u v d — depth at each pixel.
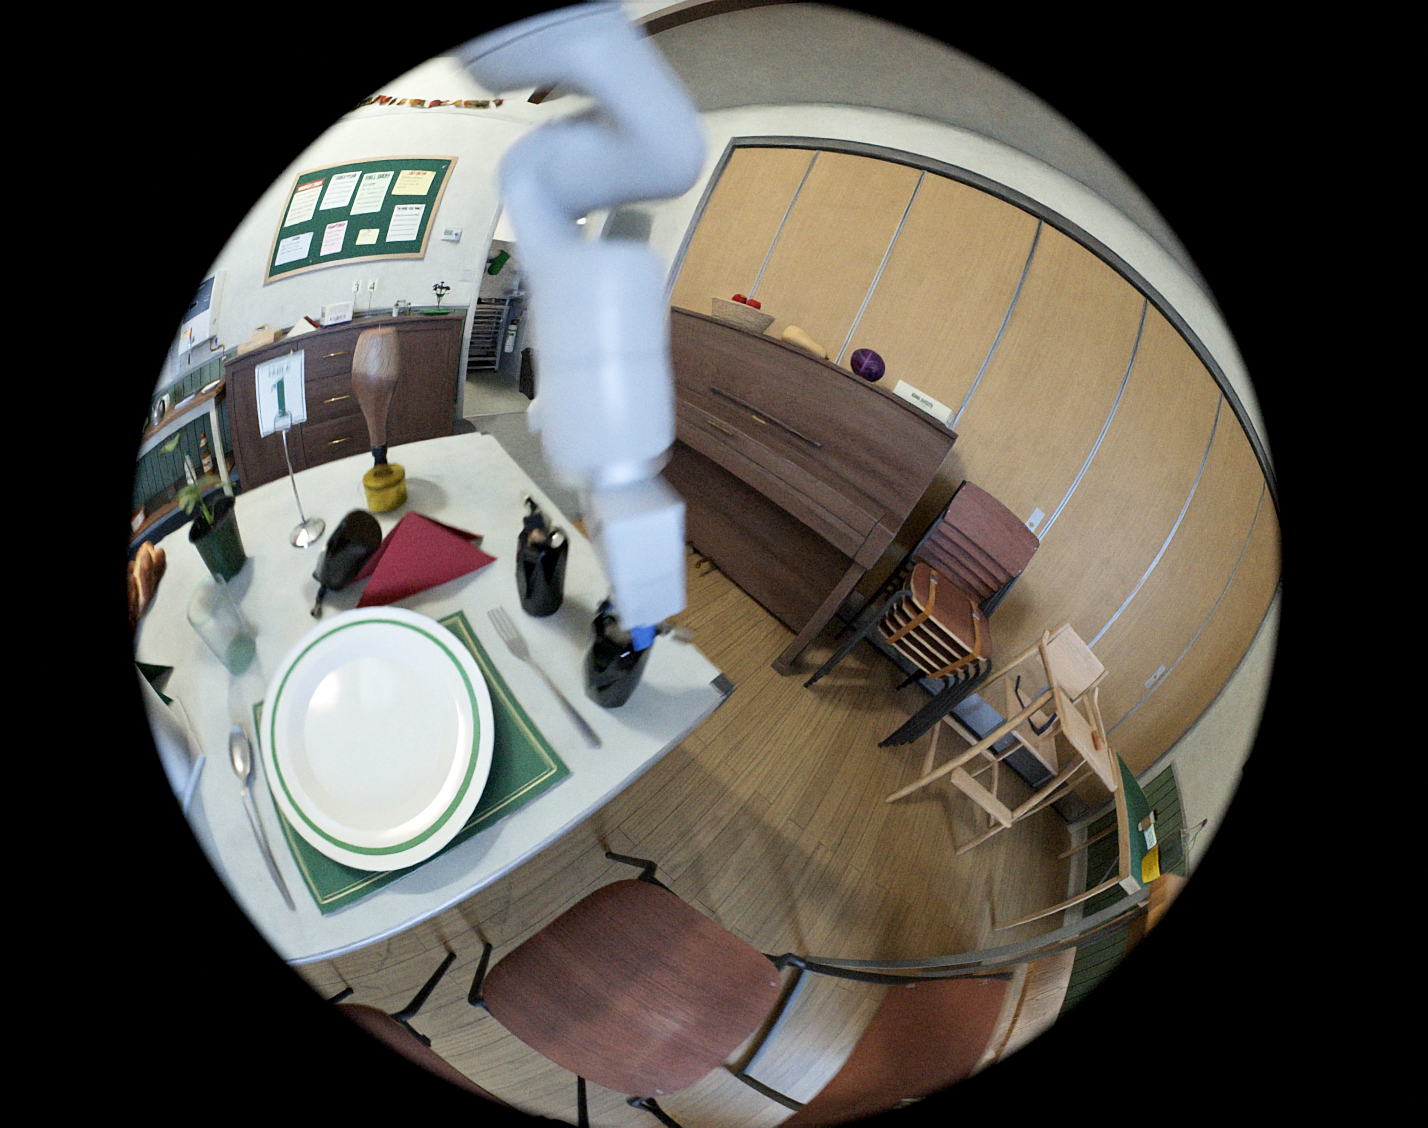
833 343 1.426
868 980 0.210
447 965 0.237
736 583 1.819
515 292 2.679
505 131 0.686
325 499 0.339
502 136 0.712
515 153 0.060
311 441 1.030
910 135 0.552
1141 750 0.666
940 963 0.246
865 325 1.297
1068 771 0.620
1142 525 0.683
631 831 0.777
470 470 0.538
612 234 1.889
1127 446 0.660
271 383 0.138
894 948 0.559
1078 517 0.933
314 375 0.843
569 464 0.163
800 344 1.273
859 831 0.942
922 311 1.105
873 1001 0.381
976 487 1.053
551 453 0.166
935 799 1.108
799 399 1.257
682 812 0.869
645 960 0.281
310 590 0.242
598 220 1.352
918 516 1.455
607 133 0.059
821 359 1.134
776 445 1.233
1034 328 0.798
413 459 0.500
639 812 0.830
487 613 0.342
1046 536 1.065
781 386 1.283
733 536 1.667
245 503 0.226
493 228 1.301
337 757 0.153
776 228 1.311
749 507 1.563
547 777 0.246
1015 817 0.737
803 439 1.305
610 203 0.102
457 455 0.559
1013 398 0.997
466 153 0.677
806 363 1.186
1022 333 0.849
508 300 2.830
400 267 1.043
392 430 1.482
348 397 1.110
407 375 1.357
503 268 2.458
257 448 0.701
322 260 0.534
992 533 1.053
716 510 1.683
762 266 1.458
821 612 1.245
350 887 0.082
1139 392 0.518
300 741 0.134
